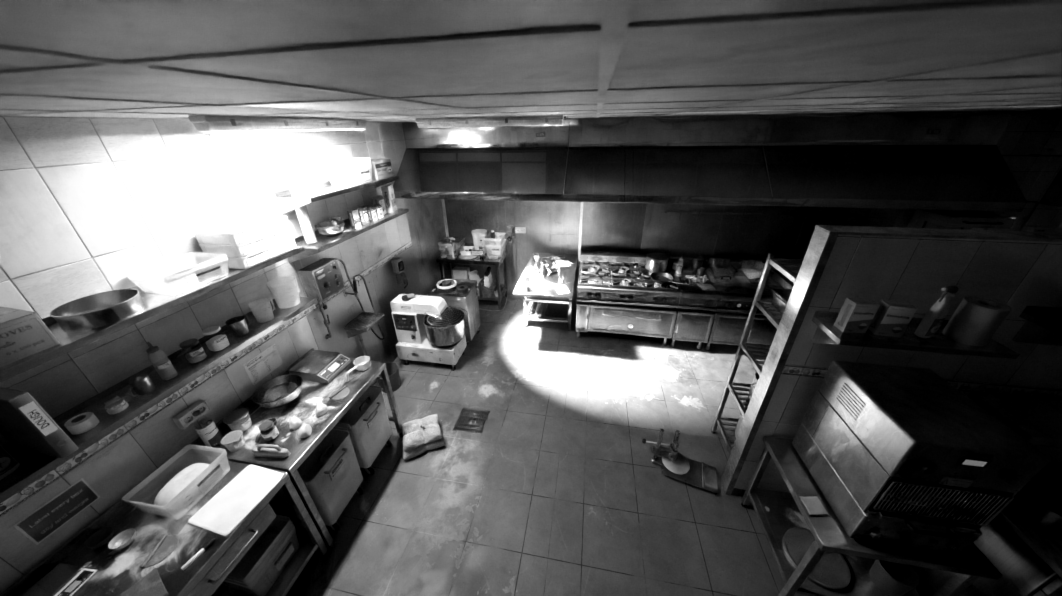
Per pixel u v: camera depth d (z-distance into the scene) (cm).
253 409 233.3
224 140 210.2
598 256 479.8
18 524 139.6
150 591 139.9
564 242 518.1
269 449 198.2
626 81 69.3
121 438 171.0
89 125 153.0
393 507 256.4
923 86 87.1
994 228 393.7
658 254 444.7
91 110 111.9
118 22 26.4
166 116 161.6
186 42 32.7
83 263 154.1
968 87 90.8
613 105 149.7
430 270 500.9
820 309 184.1
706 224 451.5
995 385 184.9
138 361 175.9
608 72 54.9
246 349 232.9
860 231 164.8
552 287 415.2
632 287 406.0
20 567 141.0
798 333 192.5
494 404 350.6
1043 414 165.8
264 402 234.3
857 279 173.7
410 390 371.4
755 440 232.5
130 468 175.2
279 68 47.2
